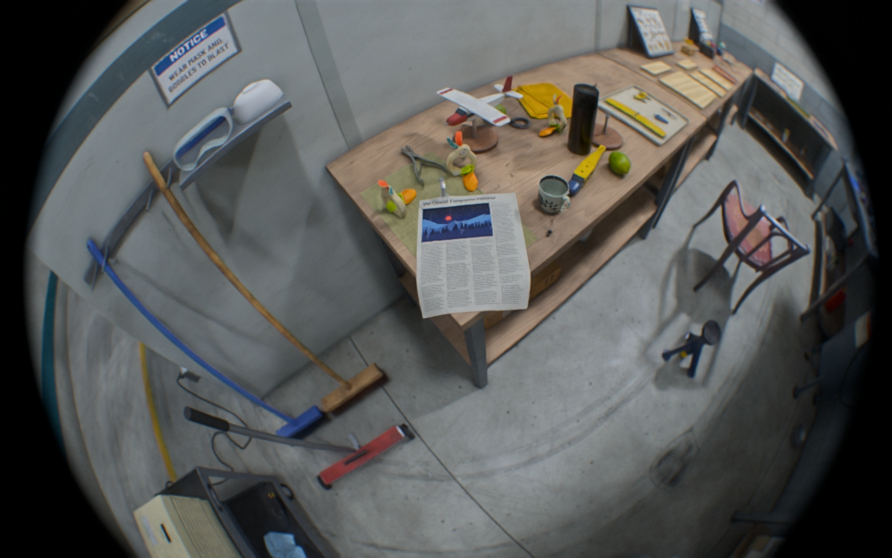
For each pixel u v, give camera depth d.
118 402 1.432
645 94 0.944
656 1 1.034
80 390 1.480
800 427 0.799
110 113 0.284
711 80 1.120
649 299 1.491
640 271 1.573
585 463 1.166
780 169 1.892
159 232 0.614
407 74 0.832
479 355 0.987
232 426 0.557
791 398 0.953
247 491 1.062
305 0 0.470
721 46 1.499
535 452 1.229
